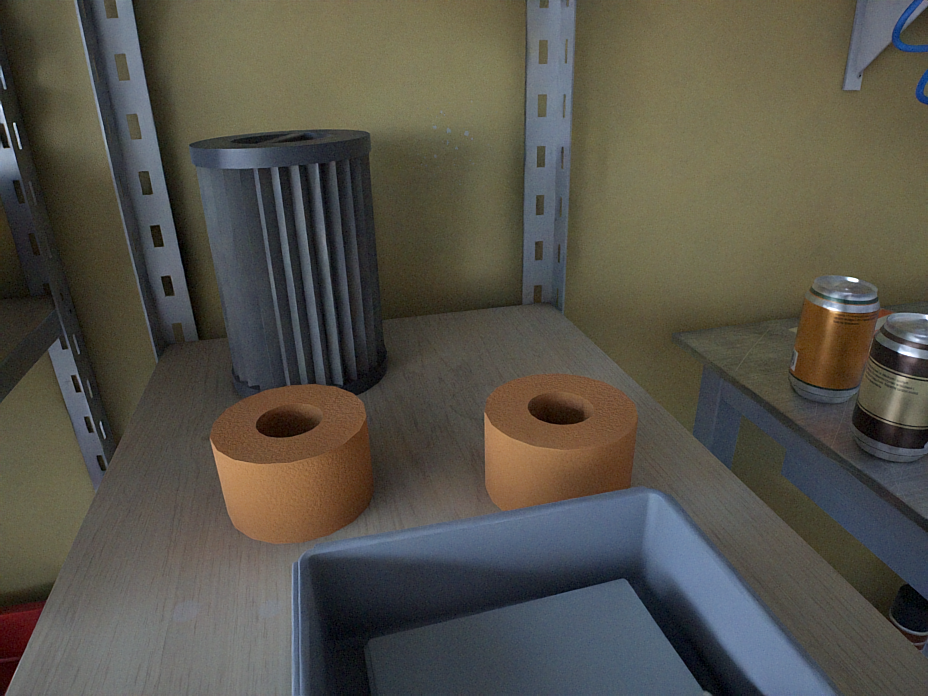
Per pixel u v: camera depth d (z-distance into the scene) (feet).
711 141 2.272
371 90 1.934
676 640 0.910
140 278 1.848
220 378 1.781
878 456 1.659
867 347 1.847
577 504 0.928
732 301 2.587
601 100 2.116
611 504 0.941
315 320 1.537
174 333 2.097
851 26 2.213
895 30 1.565
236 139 1.558
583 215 2.273
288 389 1.323
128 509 1.243
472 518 0.907
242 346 1.591
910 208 2.615
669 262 2.439
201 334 2.121
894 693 0.821
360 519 1.205
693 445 1.407
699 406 2.531
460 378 1.744
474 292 2.296
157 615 0.991
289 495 1.102
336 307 1.580
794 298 2.659
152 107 1.808
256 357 1.580
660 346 2.592
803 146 2.369
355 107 1.944
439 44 1.925
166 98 1.807
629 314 2.493
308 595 0.787
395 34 1.884
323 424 1.188
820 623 0.940
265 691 0.863
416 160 2.055
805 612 0.961
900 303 2.824
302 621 0.738
